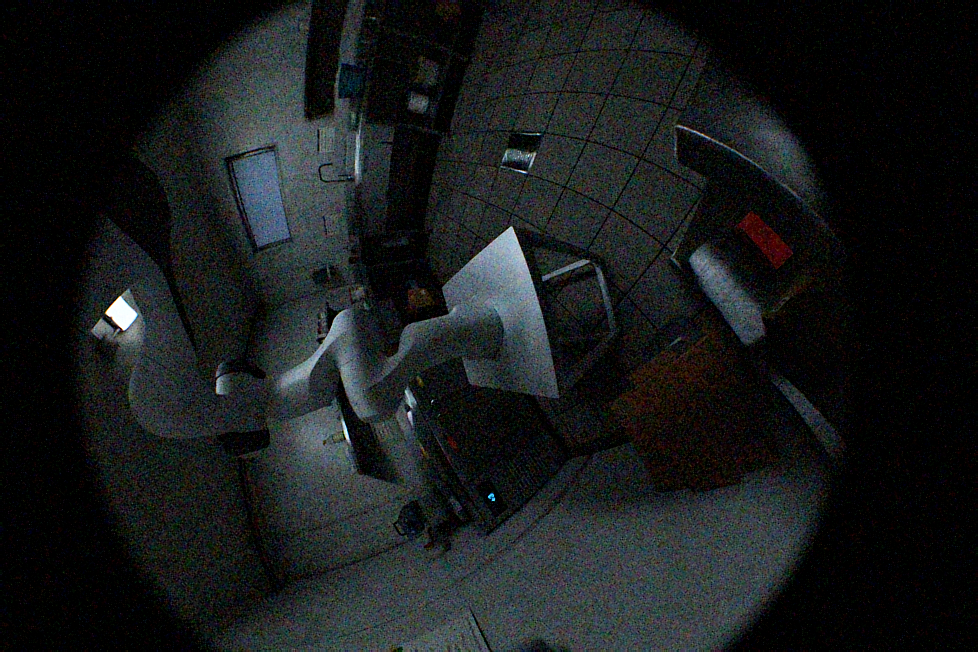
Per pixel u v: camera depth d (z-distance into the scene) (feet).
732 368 0.350
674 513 0.580
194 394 0.251
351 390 0.941
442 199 5.063
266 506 2.188
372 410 0.950
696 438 0.546
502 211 3.433
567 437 3.840
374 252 7.537
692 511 0.449
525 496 2.812
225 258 2.690
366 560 2.393
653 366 0.814
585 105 0.925
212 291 2.261
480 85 1.707
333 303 7.070
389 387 1.028
